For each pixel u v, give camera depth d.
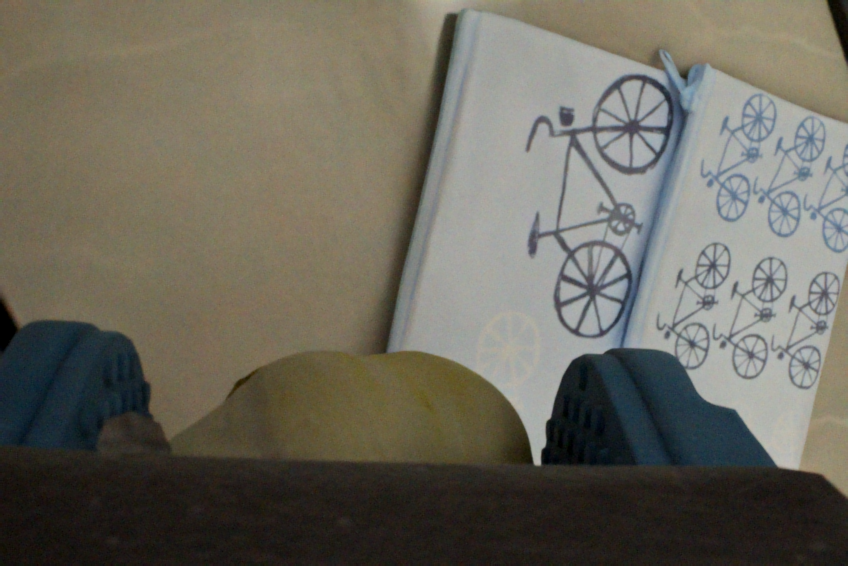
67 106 0.242
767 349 0.380
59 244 0.249
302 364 0.085
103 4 0.241
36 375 0.071
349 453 0.079
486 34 0.295
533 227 0.320
